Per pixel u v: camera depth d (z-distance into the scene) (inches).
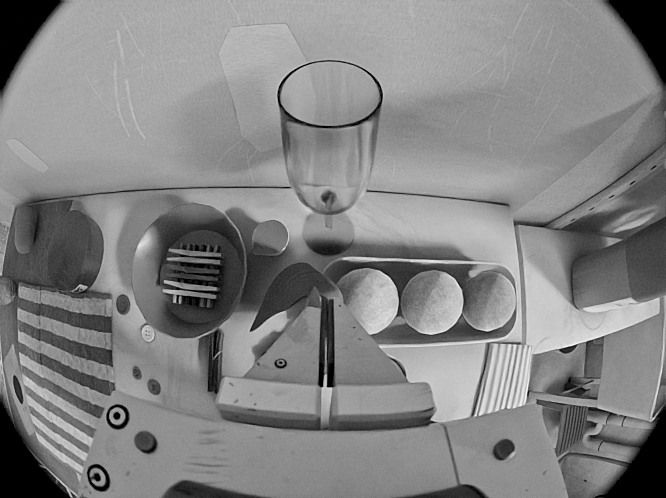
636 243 8.19
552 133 7.61
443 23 4.76
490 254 12.92
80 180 11.69
